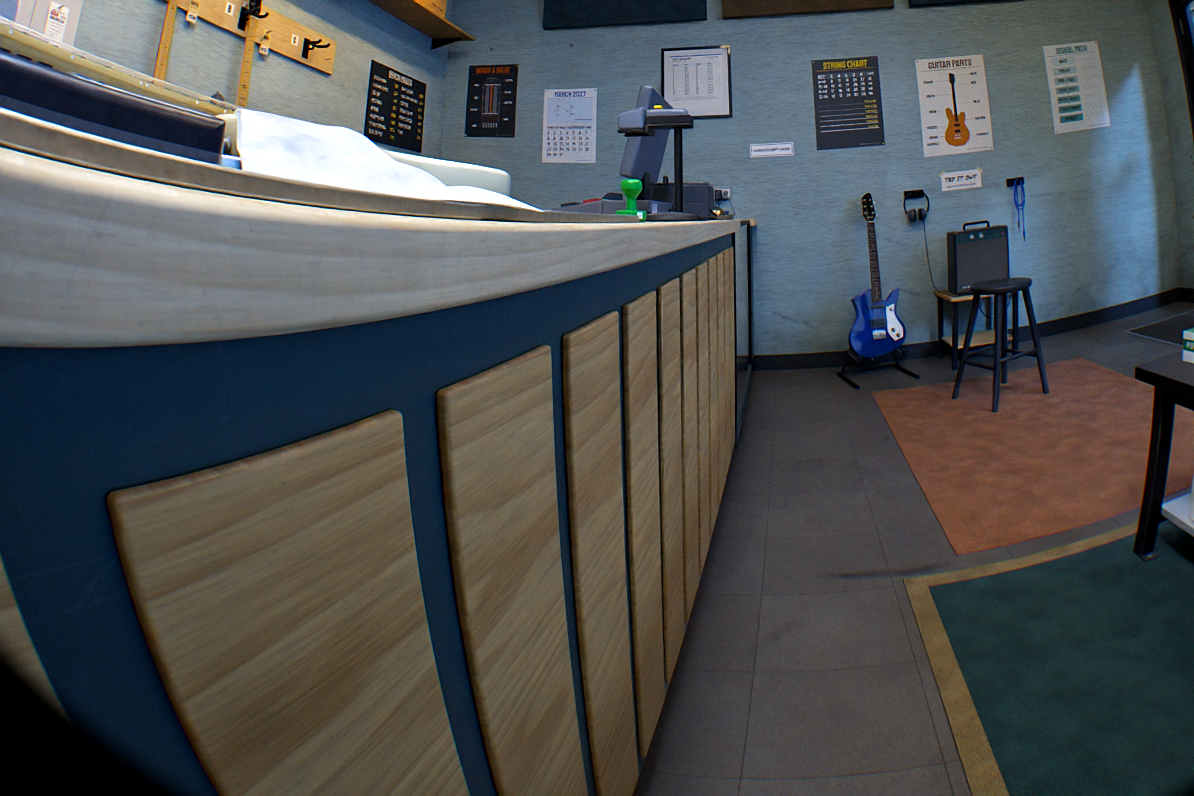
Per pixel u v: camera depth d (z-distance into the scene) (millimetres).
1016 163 3336
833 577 963
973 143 3427
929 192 3378
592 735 261
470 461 245
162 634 54
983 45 3622
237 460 118
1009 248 3166
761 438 2025
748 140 3664
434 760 108
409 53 3670
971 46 3634
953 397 2189
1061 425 1582
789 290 3314
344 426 173
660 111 1292
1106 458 1211
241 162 265
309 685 86
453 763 116
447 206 300
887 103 3605
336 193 213
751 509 1392
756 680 610
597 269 436
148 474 86
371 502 165
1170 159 3116
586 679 293
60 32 1278
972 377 2459
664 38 3967
